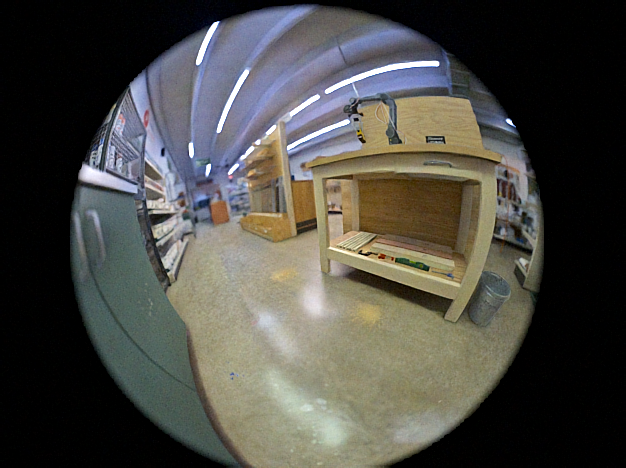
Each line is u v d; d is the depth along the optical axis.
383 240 1.027
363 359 0.461
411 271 0.651
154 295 0.347
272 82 1.595
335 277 1.124
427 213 0.891
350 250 1.012
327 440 0.129
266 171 2.225
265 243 2.127
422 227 0.959
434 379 0.224
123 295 0.142
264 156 2.124
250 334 0.650
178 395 0.114
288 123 3.757
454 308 0.437
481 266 0.306
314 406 0.286
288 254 1.657
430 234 0.914
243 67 0.904
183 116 1.575
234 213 4.192
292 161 8.589
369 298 0.837
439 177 0.576
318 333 0.647
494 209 0.210
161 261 0.978
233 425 0.155
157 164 1.568
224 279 1.218
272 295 0.981
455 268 0.551
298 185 2.196
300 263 1.418
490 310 0.236
